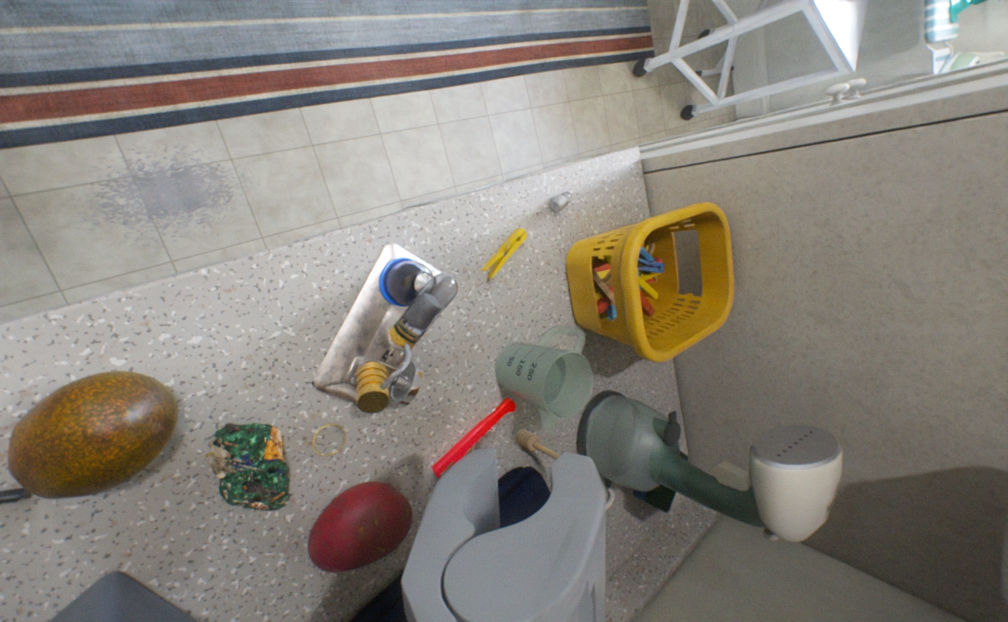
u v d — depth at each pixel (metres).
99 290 0.976
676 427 0.542
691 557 0.692
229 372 0.363
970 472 0.473
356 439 0.429
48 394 0.301
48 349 0.300
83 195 0.951
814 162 0.486
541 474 0.576
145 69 0.994
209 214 1.085
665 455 0.544
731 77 2.434
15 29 0.875
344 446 0.422
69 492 0.265
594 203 0.600
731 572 0.654
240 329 0.365
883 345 0.495
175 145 1.037
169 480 0.344
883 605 0.565
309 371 0.399
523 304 0.539
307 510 0.406
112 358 0.319
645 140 2.040
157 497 0.340
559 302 0.574
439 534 0.180
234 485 0.340
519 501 0.496
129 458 0.273
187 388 0.347
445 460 0.477
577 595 0.159
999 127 0.374
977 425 0.454
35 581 0.303
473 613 0.145
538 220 0.544
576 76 1.763
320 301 0.401
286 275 0.383
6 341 0.288
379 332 0.432
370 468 0.439
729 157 0.558
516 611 0.145
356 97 1.267
